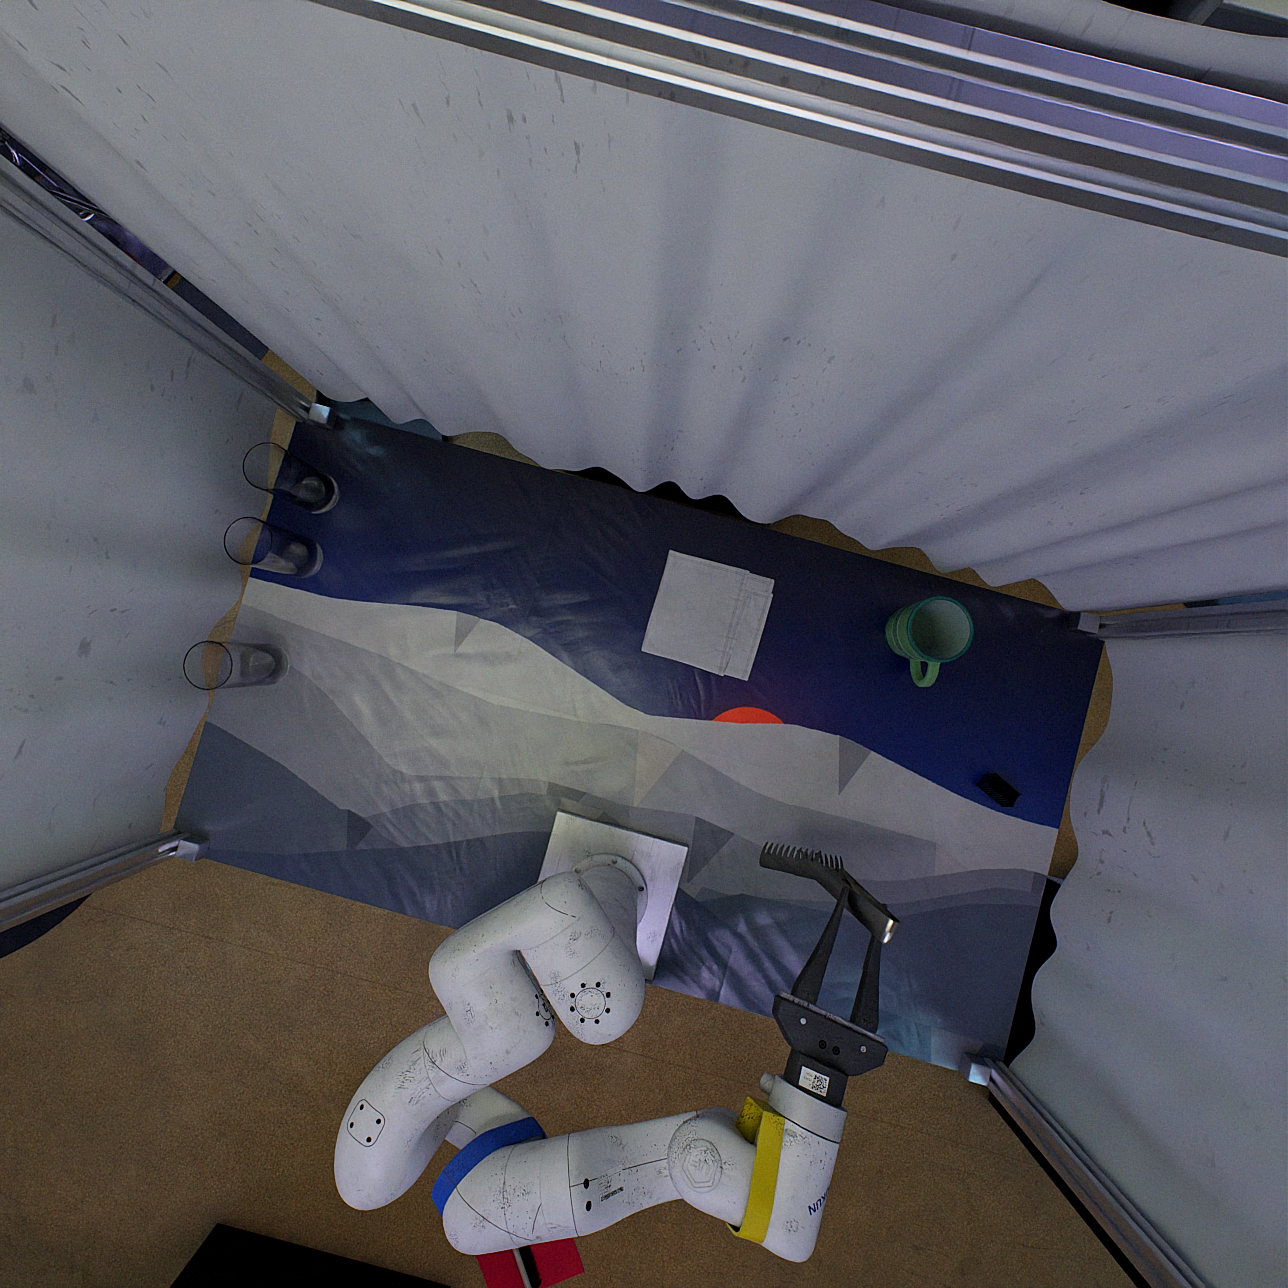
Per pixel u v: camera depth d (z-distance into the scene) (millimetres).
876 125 255
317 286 652
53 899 788
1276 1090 664
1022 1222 1769
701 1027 1791
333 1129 1779
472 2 248
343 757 1020
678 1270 1763
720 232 429
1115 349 428
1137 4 1234
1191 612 841
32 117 499
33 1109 1782
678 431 815
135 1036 1791
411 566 1034
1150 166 240
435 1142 761
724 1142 667
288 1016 1793
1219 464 520
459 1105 820
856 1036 712
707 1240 1766
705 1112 720
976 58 238
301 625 1030
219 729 1022
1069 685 1025
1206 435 496
